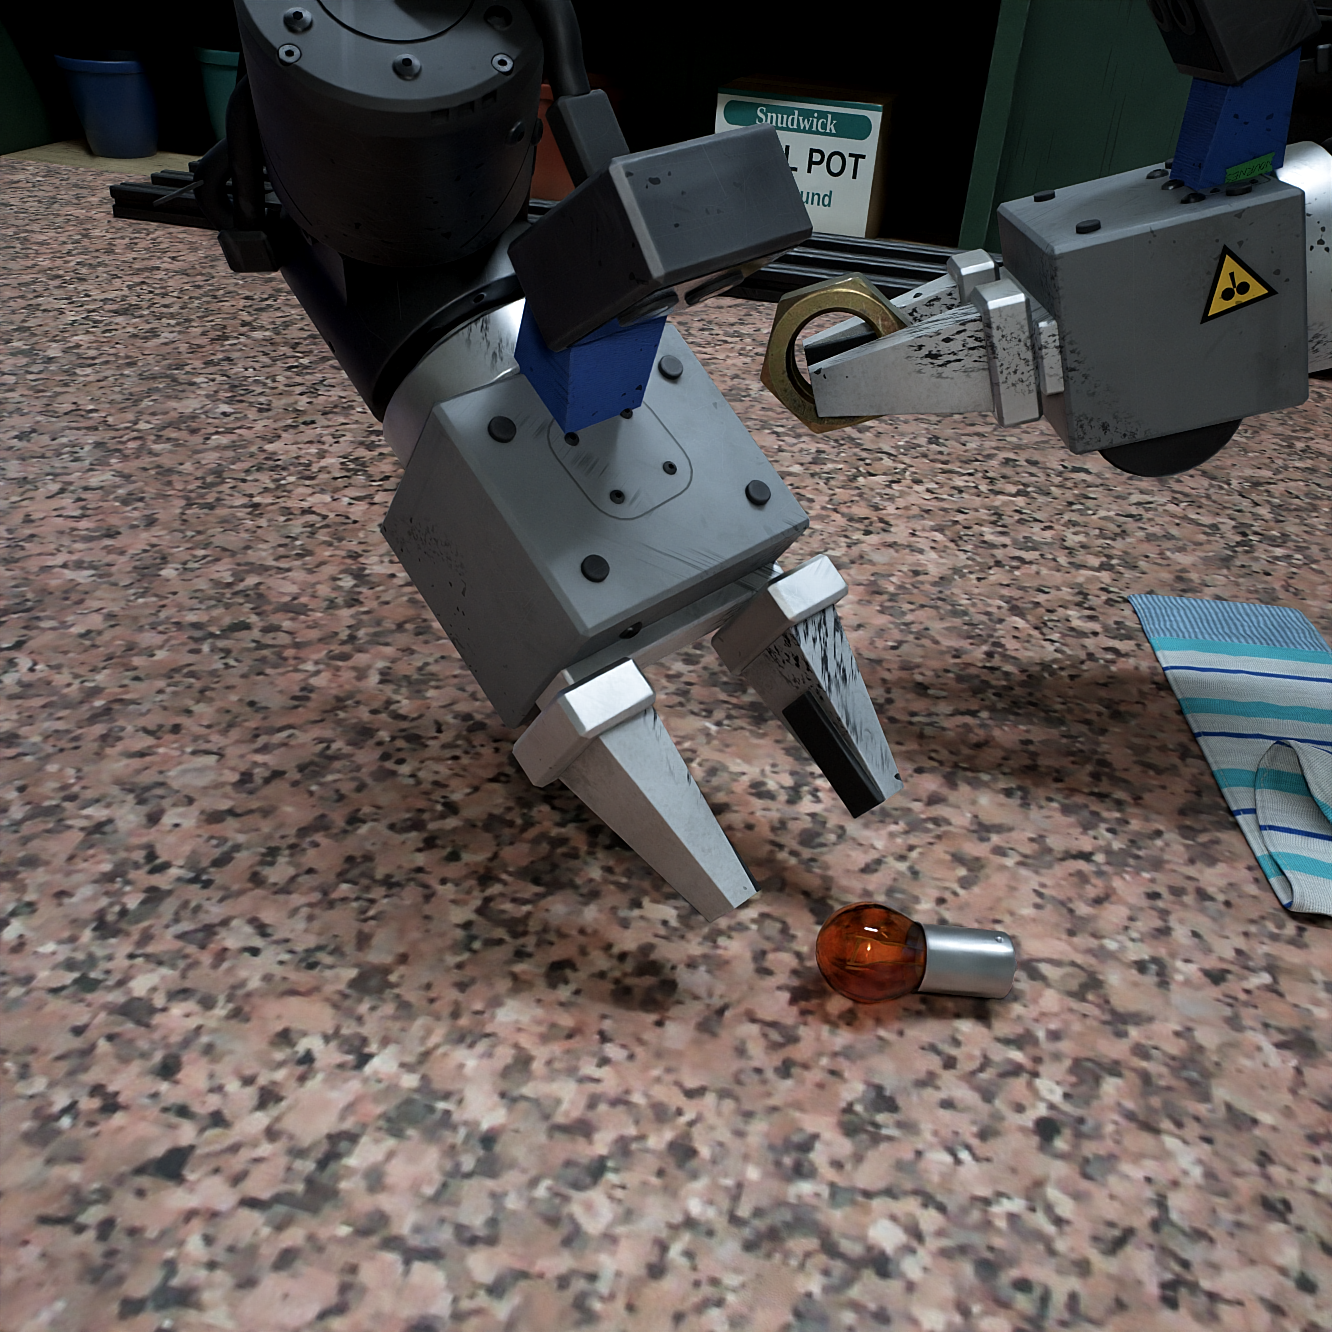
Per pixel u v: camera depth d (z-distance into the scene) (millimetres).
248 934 300
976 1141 263
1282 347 324
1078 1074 280
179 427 560
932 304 368
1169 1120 270
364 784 352
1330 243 319
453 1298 227
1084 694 416
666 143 2175
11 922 298
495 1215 241
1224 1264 242
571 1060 274
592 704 268
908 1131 264
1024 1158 260
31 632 408
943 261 844
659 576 276
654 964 300
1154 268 316
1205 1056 286
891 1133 263
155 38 2297
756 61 2077
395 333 290
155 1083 262
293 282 309
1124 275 317
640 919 313
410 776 356
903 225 2031
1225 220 310
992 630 449
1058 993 300
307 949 297
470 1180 247
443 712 384
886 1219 246
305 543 473
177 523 480
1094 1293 235
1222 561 510
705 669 414
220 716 375
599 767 277
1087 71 1971
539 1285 230
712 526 287
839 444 592
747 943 308
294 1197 242
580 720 266
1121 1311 233
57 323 670
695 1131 260
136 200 857
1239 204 309
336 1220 238
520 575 272
